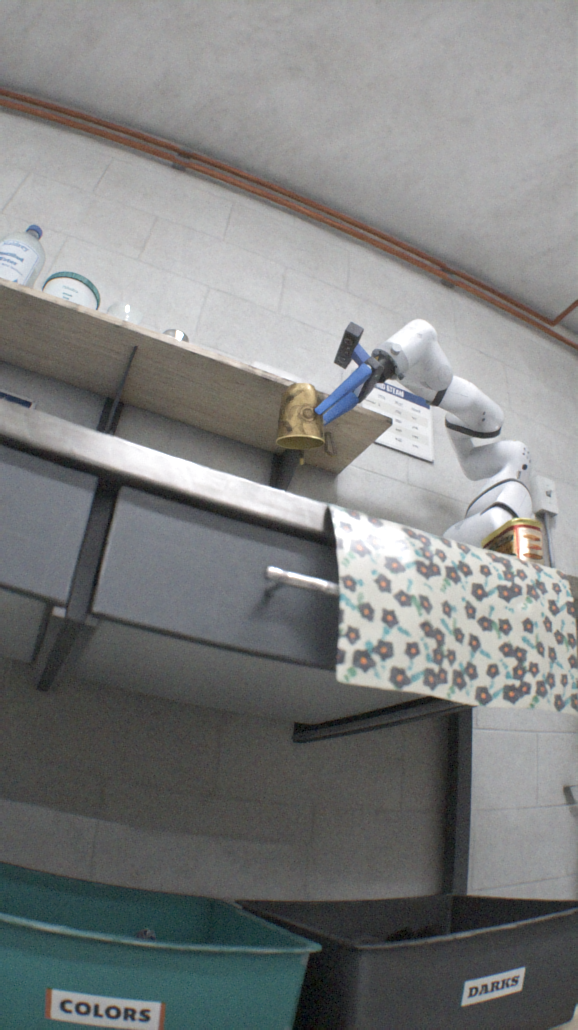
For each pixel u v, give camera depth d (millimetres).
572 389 2236
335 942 560
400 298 1997
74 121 1682
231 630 540
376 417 1324
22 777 867
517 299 2373
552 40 1488
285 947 489
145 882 859
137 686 828
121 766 961
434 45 1563
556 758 1377
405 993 503
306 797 1078
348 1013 485
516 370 2109
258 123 1834
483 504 1348
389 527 653
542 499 1769
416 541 656
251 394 1284
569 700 637
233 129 1855
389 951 525
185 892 878
